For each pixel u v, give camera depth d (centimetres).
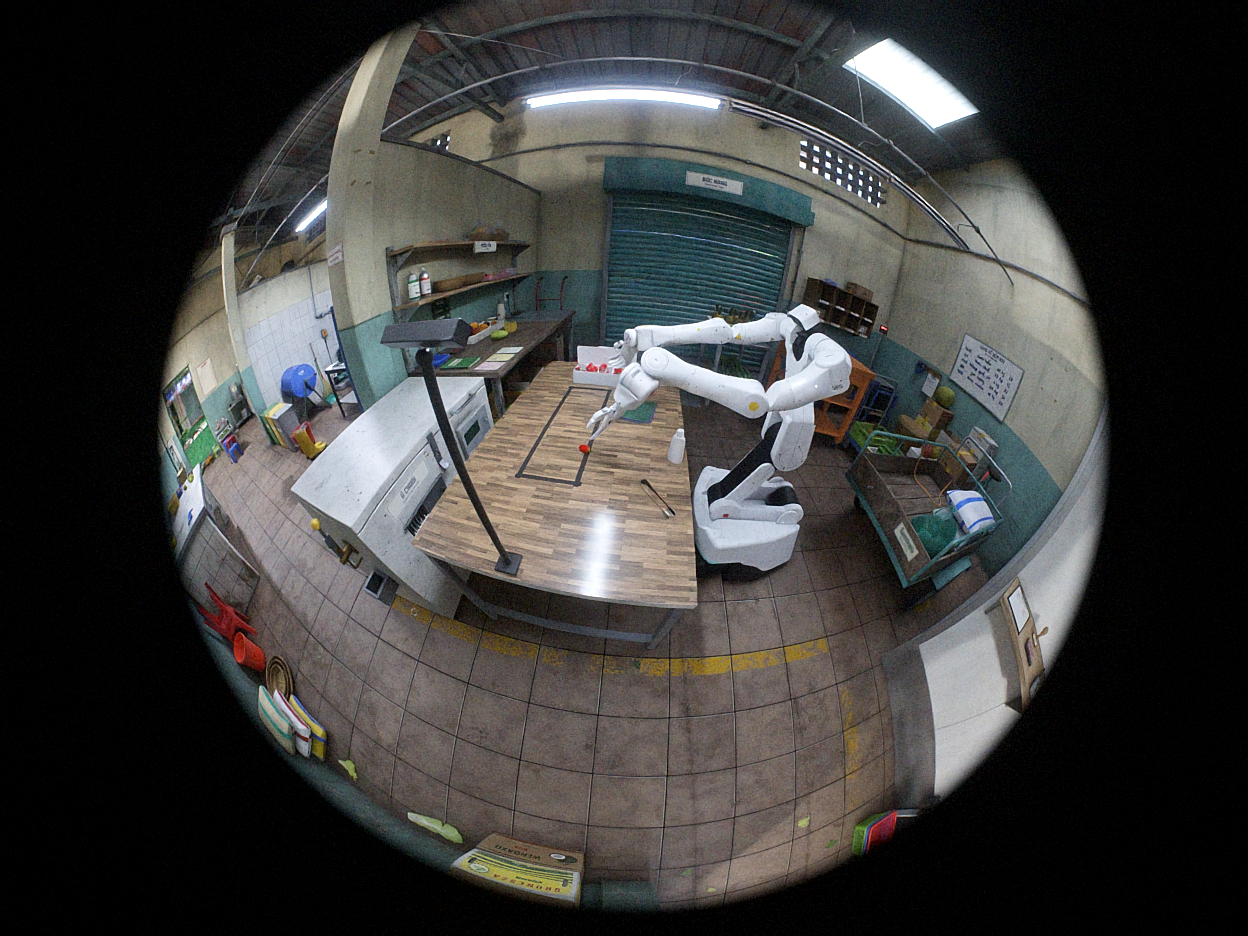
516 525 70.1
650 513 78.3
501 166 199.0
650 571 63.2
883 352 300.4
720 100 66.5
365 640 67.9
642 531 73.0
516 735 59.3
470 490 42.3
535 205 231.7
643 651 100.4
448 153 81.1
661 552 67.9
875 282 251.8
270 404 139.4
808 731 57.3
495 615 100.8
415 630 85.3
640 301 313.5
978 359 125.2
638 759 57.1
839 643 93.3
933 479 132.2
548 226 258.4
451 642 87.3
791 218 205.6
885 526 100.1
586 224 258.4
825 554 143.0
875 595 112.4
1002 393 94.9
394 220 75.7
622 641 103.9
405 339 25.0
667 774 50.7
